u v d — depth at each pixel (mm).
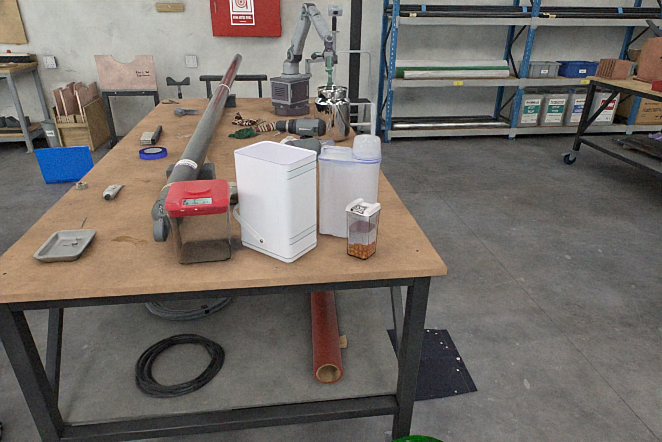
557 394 1999
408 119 5839
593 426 1849
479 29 5661
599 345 2289
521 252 3137
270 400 1477
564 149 5377
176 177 1442
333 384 1542
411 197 4000
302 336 1761
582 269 2945
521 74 5366
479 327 2406
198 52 5366
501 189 4196
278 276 1165
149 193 1654
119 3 5039
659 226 3531
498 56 5842
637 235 3388
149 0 5063
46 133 5086
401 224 1446
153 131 2430
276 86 2746
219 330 1787
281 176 1114
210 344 1678
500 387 2032
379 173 1874
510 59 5628
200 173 1676
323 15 5360
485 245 3222
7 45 5082
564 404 1949
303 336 1761
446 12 5067
